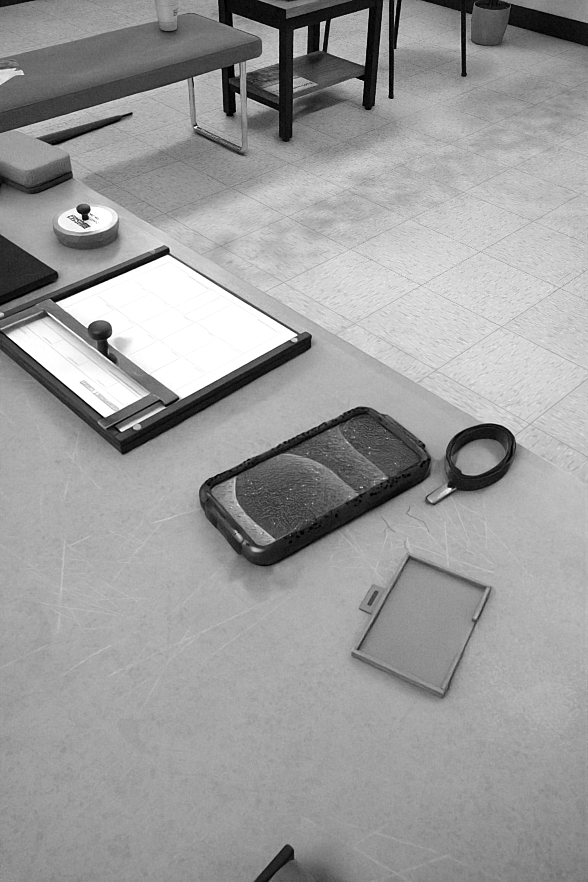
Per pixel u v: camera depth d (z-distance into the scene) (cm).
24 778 47.4
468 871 44.0
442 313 243.4
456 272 260.5
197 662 53.0
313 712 50.6
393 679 52.3
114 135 334.3
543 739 49.6
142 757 48.3
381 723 50.1
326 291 251.3
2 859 44.2
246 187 302.2
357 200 296.0
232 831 45.3
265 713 50.5
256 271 259.3
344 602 56.7
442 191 302.1
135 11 456.6
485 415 209.4
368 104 355.8
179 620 55.4
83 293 82.7
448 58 408.3
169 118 348.2
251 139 333.8
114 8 459.7
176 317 80.0
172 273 85.8
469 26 446.0
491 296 250.5
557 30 430.9
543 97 371.4
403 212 289.7
